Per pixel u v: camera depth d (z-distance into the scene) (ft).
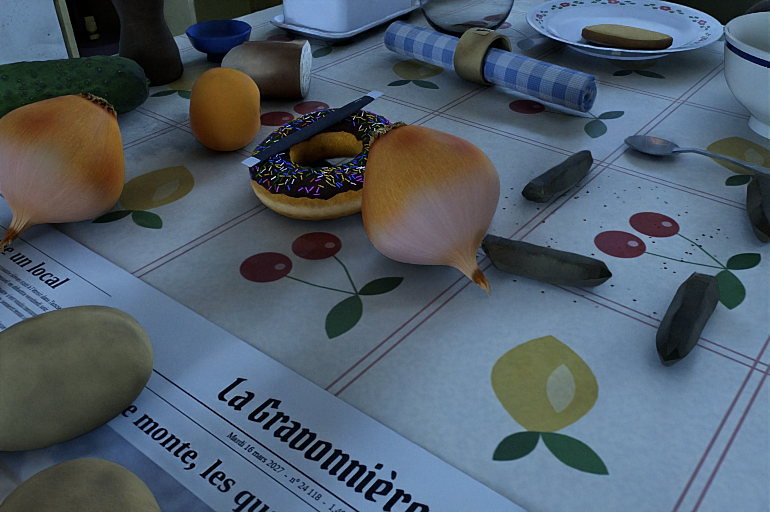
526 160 1.695
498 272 1.319
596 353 1.135
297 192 1.402
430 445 0.983
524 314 1.217
